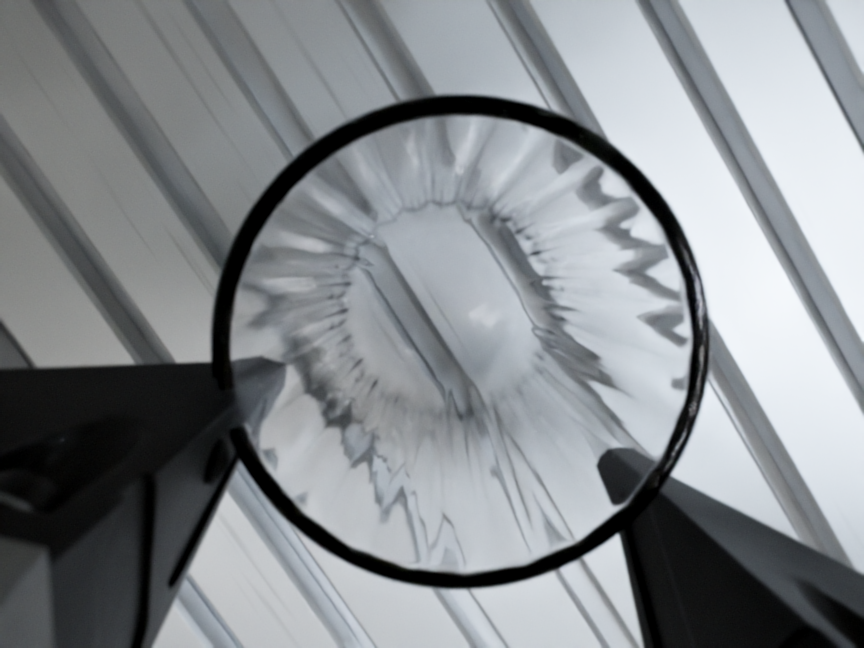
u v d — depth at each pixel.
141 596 0.057
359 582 0.183
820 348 0.176
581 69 0.164
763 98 0.166
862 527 0.183
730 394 0.189
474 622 0.198
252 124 0.165
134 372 0.074
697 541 0.075
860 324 0.175
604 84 0.165
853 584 0.070
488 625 0.198
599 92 0.165
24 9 0.160
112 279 0.182
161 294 0.171
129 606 0.054
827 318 0.183
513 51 0.164
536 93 0.165
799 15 0.173
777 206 0.173
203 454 0.064
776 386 0.177
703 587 0.072
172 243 0.169
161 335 0.172
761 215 0.182
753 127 0.167
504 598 0.184
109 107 0.165
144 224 0.168
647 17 0.174
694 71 0.172
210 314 0.172
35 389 0.059
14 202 0.167
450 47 0.163
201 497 0.068
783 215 0.173
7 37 0.161
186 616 0.184
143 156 0.167
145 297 0.171
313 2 0.161
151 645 0.063
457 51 0.163
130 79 0.163
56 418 0.054
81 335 0.172
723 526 0.079
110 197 0.167
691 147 0.168
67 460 0.051
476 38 0.163
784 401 0.177
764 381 0.177
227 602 0.183
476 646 0.188
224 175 0.167
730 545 0.072
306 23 0.162
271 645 0.185
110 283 0.182
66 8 0.172
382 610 0.184
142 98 0.164
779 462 0.187
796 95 0.166
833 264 0.172
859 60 0.165
